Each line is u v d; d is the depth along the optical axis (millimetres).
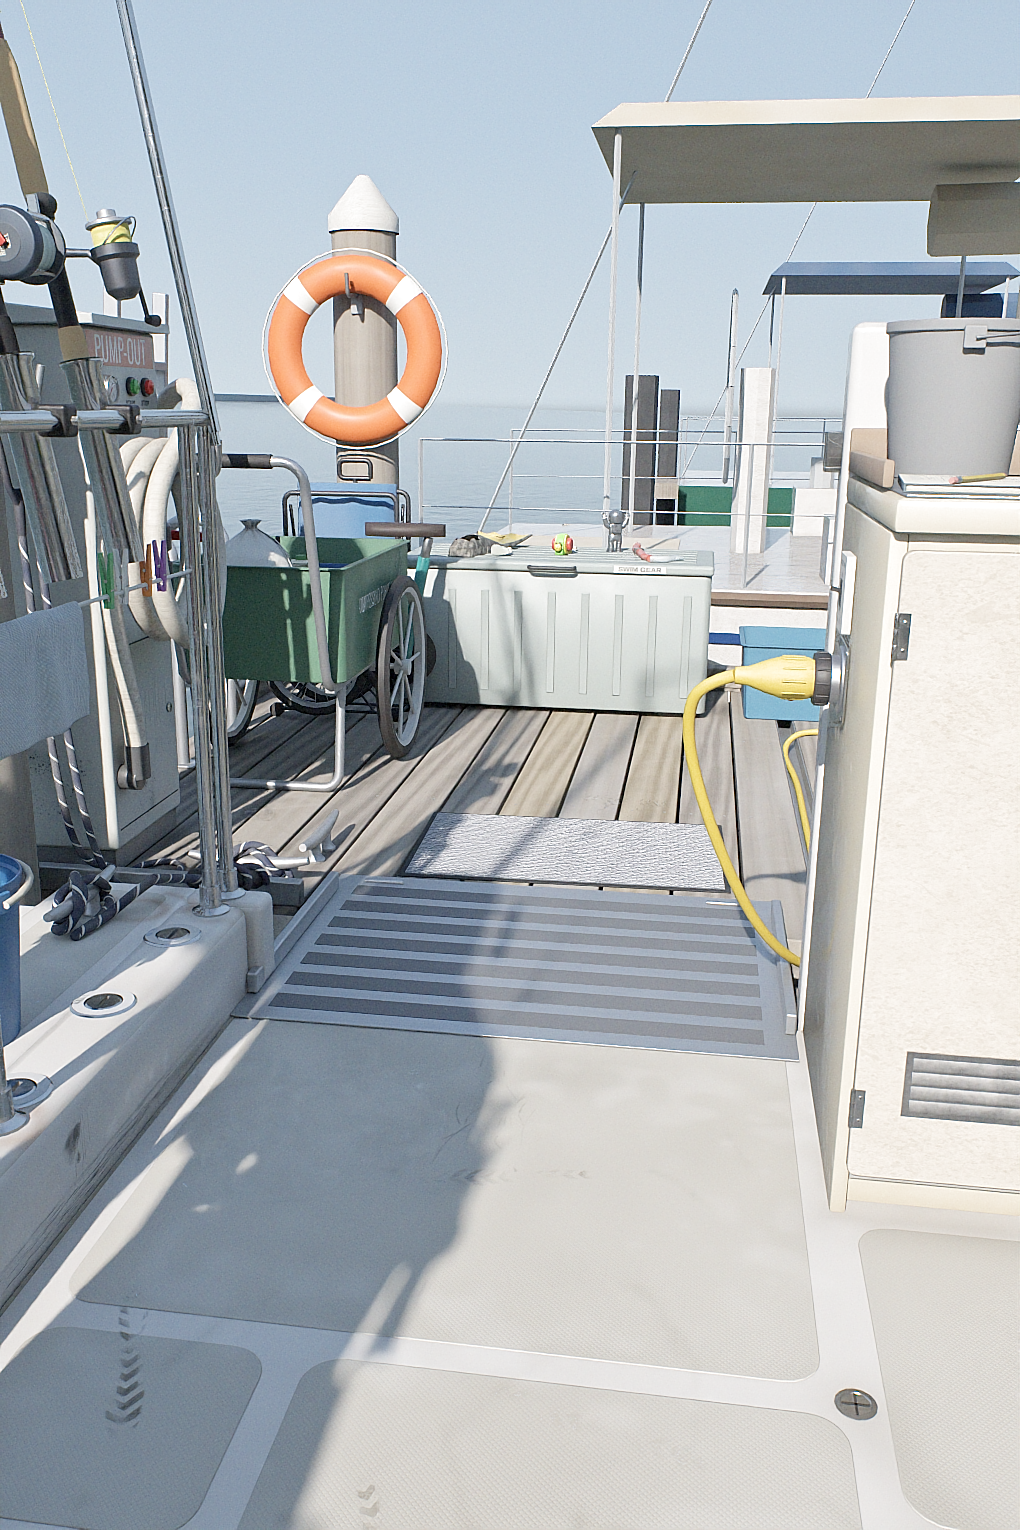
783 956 2161
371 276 4312
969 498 1340
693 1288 1449
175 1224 1550
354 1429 1243
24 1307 1407
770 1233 1547
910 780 1417
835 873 1705
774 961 2300
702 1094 1859
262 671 3162
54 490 1542
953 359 1570
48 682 1511
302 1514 1147
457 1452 1217
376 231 4382
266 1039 2004
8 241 1445
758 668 1723
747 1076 1911
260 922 2151
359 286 4336
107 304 3249
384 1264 1483
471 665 4150
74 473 2477
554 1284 1452
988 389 1576
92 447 1693
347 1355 1342
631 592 4014
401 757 3622
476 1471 1196
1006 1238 1546
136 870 2575
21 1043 1666
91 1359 1330
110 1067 1649
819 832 1941
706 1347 1358
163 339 3551
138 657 2727
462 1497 1167
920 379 1599
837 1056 1583
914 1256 1508
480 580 4074
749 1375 1319
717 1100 1843
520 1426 1249
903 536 1367
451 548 4109
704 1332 1380
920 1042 1495
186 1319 1392
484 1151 1710
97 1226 1547
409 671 3581
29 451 1522
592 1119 1790
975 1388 1306
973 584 1353
